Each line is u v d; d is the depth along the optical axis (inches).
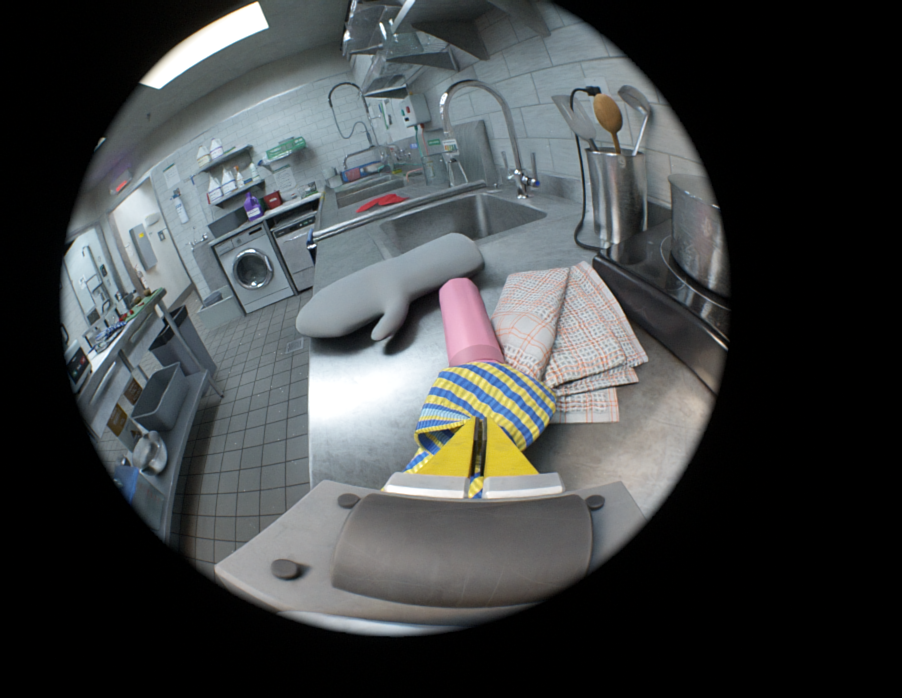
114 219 102.27
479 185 40.45
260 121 104.80
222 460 51.55
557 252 17.69
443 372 8.03
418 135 62.32
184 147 98.51
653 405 6.71
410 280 16.71
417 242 37.57
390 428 10.30
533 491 2.64
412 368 12.80
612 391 8.03
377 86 56.04
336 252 30.46
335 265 27.05
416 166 71.43
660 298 7.88
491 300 15.42
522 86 24.44
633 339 9.17
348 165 123.98
